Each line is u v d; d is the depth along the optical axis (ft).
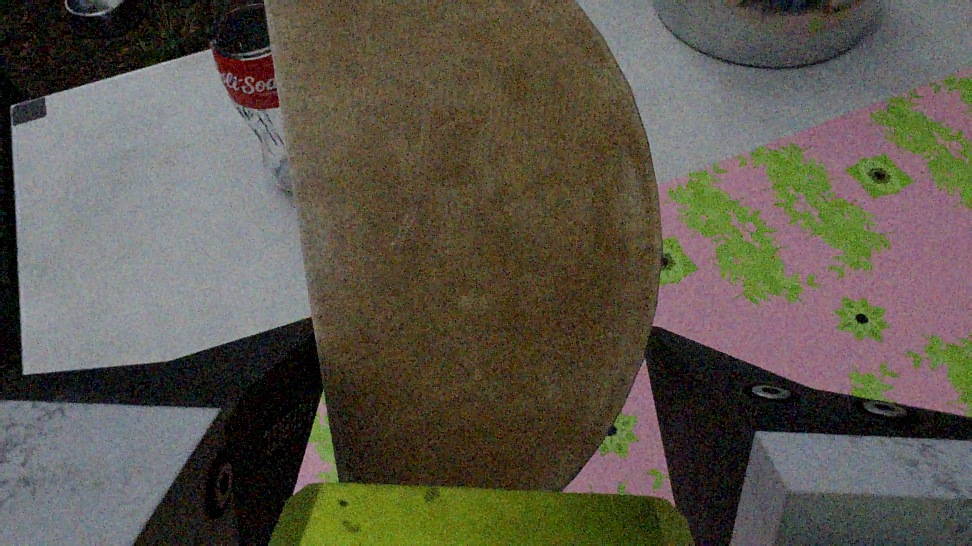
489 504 0.185
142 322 1.290
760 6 1.492
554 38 0.416
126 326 1.287
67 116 1.611
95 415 0.278
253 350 0.379
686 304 1.256
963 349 1.185
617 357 0.421
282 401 0.367
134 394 0.306
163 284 1.336
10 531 0.221
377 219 0.413
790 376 1.170
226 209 1.435
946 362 1.173
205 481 0.272
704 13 1.568
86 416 0.277
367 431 0.417
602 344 0.420
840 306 1.241
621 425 1.134
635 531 0.178
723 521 0.318
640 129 0.417
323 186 0.413
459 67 0.414
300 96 0.414
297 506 0.191
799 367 1.179
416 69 0.414
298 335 0.417
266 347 0.387
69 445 0.260
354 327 0.415
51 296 1.331
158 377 0.325
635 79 1.604
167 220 1.425
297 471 0.403
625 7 1.753
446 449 0.418
